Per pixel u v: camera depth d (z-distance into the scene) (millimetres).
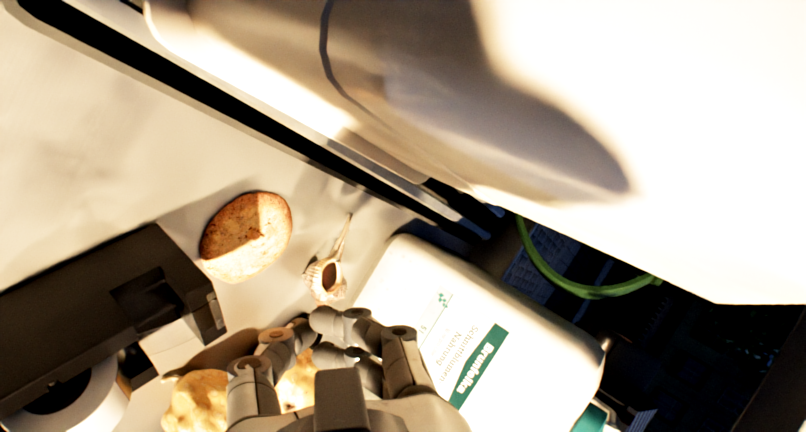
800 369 371
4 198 168
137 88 193
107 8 141
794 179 71
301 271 354
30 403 156
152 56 187
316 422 111
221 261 275
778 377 412
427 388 162
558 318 445
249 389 176
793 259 78
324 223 347
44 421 151
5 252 178
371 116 158
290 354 224
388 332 208
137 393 279
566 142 96
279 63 147
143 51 183
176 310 228
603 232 171
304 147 286
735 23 76
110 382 169
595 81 88
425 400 144
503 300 373
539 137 100
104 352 173
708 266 125
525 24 95
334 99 159
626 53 84
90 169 193
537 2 94
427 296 395
